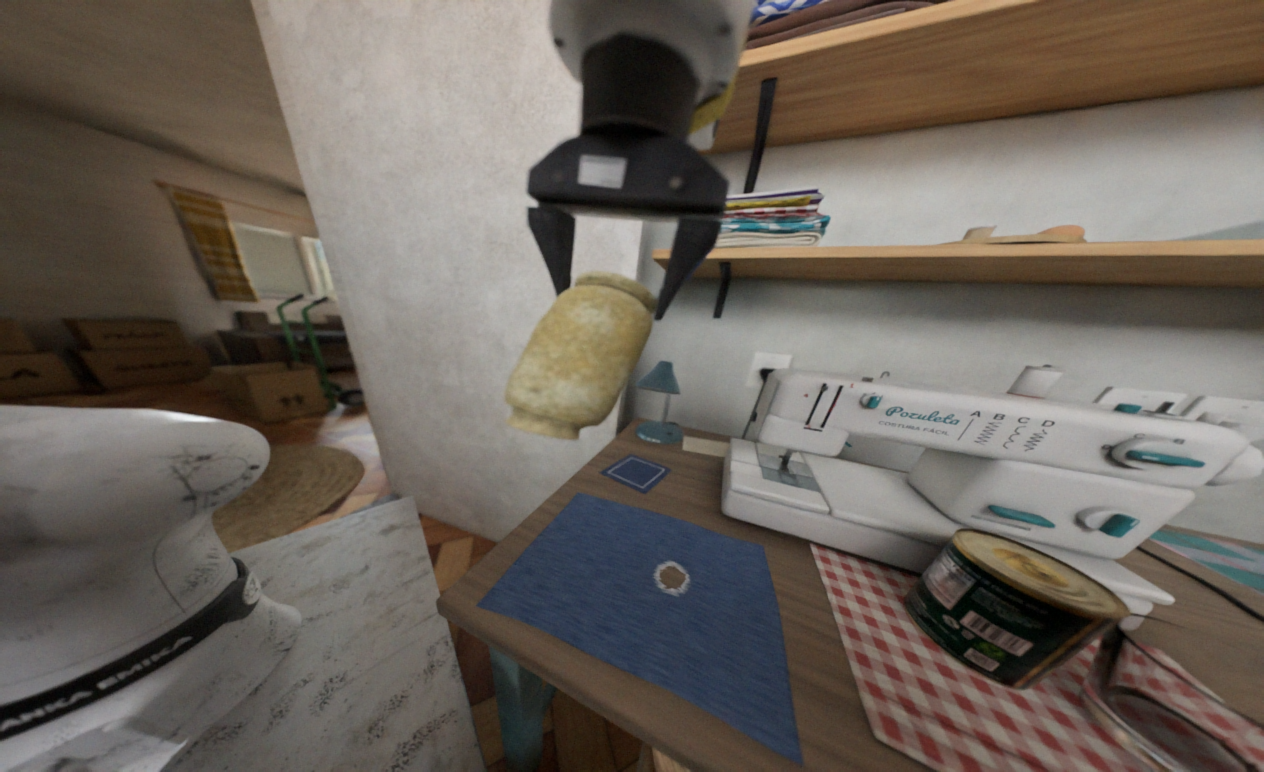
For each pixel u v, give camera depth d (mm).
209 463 169
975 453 275
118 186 2089
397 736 230
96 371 1988
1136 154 372
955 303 483
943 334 502
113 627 183
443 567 853
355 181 621
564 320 149
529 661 204
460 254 599
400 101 524
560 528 330
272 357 2503
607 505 377
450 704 251
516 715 346
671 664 206
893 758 169
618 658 207
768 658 215
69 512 132
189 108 1665
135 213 2171
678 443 598
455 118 502
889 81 358
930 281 478
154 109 1701
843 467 413
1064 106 374
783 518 333
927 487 342
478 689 585
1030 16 277
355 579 356
